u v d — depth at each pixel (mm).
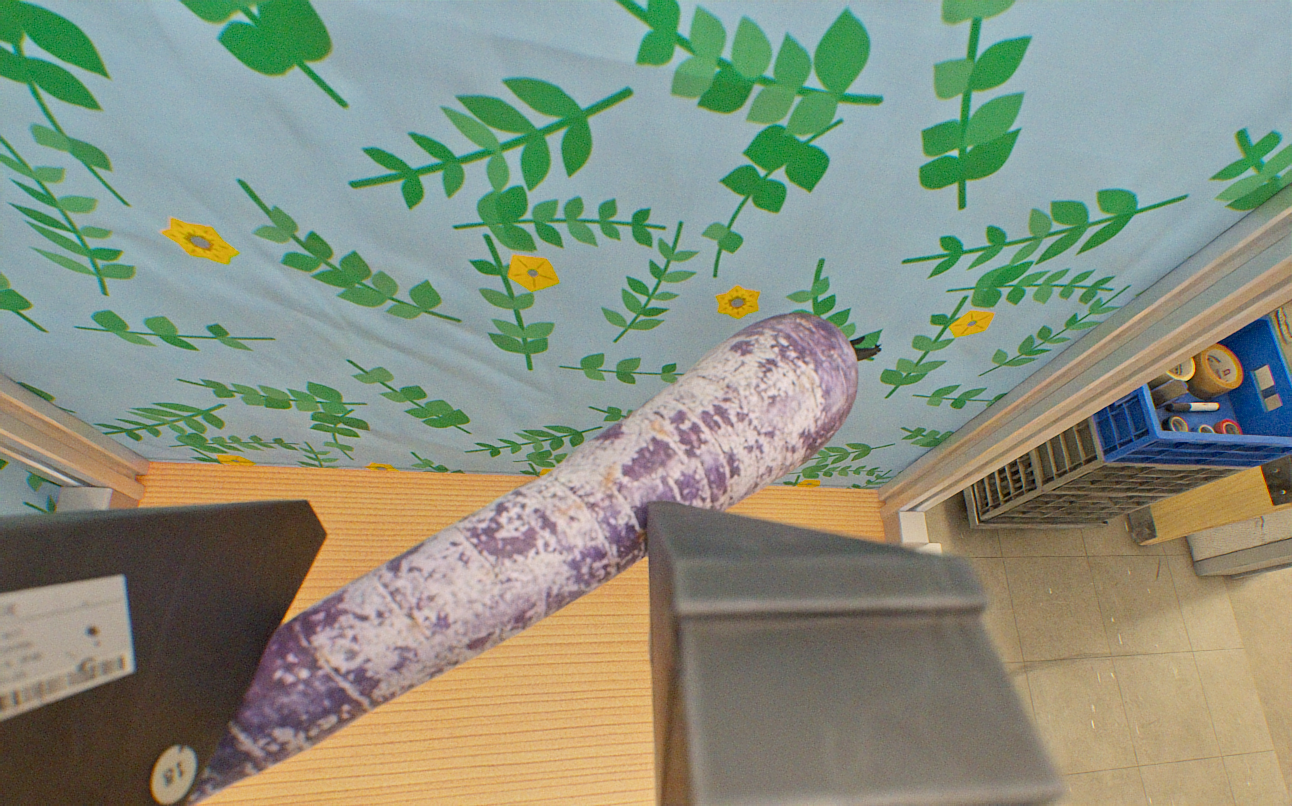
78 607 72
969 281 265
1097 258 254
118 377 304
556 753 407
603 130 187
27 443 310
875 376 339
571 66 168
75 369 295
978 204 223
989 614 1586
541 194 209
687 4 155
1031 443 372
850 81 176
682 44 164
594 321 279
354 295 254
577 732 414
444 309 266
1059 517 1517
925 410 382
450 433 381
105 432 358
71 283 239
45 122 176
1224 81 182
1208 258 248
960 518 1648
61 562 70
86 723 73
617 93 176
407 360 302
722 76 173
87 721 73
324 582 403
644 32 161
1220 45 172
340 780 375
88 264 230
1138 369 298
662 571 62
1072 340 314
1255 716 1694
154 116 176
